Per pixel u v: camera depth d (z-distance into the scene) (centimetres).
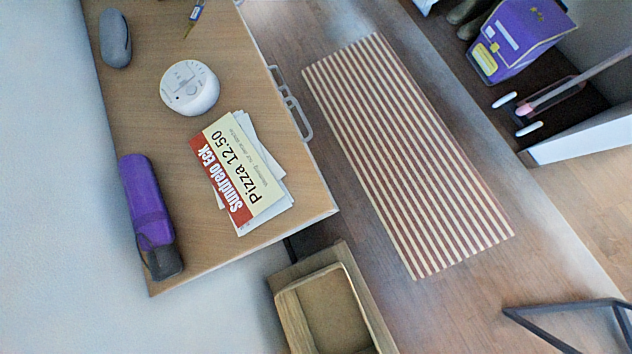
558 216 106.8
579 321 97.2
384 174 121.6
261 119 40.6
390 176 120.9
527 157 110.3
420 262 110.0
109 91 46.9
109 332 29.5
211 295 50.0
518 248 106.2
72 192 33.2
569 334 96.8
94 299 29.6
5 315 22.3
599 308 97.3
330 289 71.7
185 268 36.6
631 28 96.9
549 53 124.1
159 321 36.4
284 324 58.7
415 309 106.5
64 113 37.7
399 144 124.0
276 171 37.1
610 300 94.5
